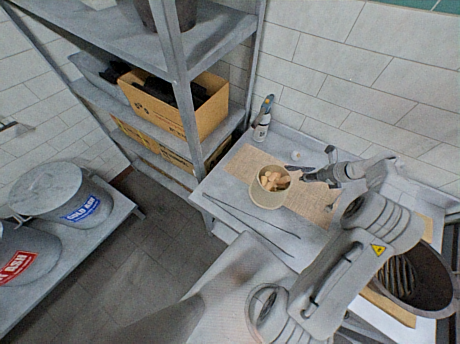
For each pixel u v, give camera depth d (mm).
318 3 600
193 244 1531
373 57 617
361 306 641
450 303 537
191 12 571
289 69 784
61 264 1182
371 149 838
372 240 268
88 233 1276
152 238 1550
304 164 930
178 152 859
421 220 261
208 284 484
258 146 984
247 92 920
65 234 1272
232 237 1371
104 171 1603
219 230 1395
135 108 925
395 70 612
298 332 290
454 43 520
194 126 639
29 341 1240
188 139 691
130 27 601
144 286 1380
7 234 934
